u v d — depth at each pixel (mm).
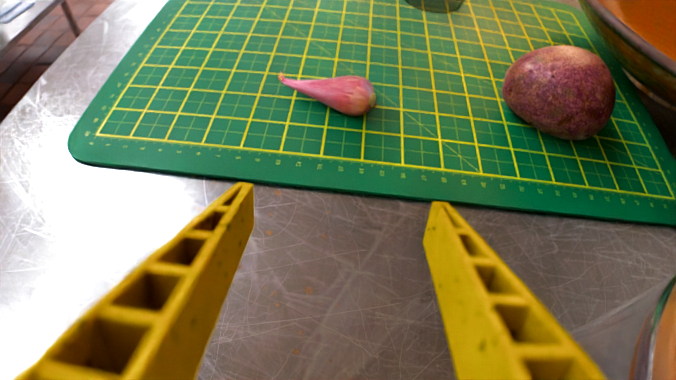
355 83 233
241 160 225
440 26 329
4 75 1650
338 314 177
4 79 1631
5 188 206
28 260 180
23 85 1604
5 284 171
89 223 197
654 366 71
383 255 197
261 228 202
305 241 199
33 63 1711
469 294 65
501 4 368
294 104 256
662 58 208
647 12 340
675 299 78
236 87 264
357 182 220
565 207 217
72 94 259
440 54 302
